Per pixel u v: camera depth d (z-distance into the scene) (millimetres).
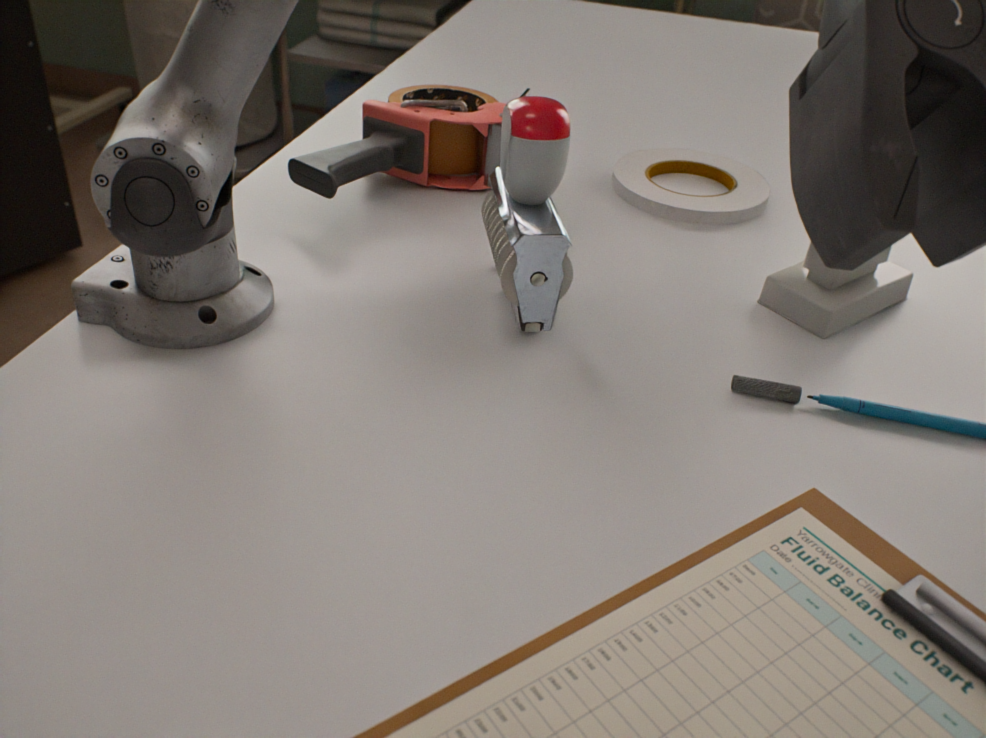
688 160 837
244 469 471
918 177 386
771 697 373
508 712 359
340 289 627
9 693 356
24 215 1992
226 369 541
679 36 1246
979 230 411
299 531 437
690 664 384
